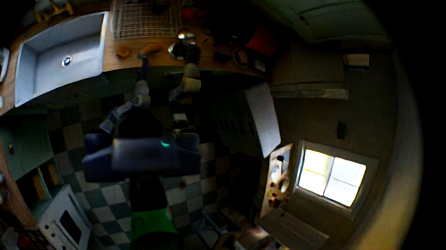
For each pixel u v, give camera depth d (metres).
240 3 0.554
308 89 0.826
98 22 0.399
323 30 0.362
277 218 2.264
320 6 0.184
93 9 0.286
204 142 1.953
